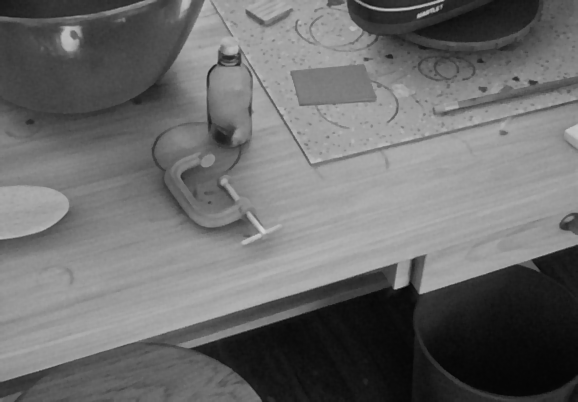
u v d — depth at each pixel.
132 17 0.810
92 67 0.840
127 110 0.946
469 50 0.996
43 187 0.850
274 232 0.839
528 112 0.960
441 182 0.888
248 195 0.870
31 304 0.776
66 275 0.798
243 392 1.088
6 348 0.746
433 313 1.497
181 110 0.949
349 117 0.944
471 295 1.516
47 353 0.757
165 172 0.873
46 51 0.813
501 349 1.580
